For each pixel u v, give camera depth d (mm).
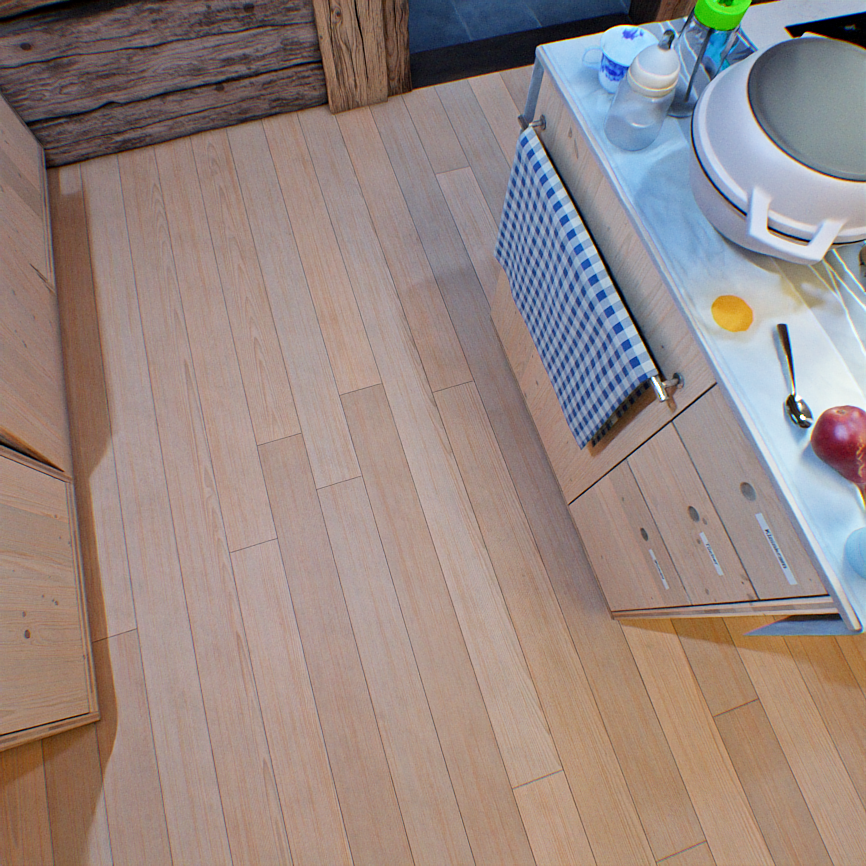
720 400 700
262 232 1843
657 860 1249
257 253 1814
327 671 1382
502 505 1534
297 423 1610
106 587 1444
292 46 1806
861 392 658
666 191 760
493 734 1337
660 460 892
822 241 570
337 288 1770
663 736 1339
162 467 1559
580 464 1247
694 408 760
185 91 1831
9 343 1257
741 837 1265
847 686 1380
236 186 1910
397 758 1317
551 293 993
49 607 1194
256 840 1254
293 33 1768
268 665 1385
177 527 1502
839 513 606
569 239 866
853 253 728
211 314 1732
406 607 1438
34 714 1050
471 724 1345
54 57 1607
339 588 1452
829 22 894
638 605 1151
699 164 620
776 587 695
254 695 1361
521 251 1083
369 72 1924
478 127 2017
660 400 765
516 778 1305
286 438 1594
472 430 1609
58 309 1733
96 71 1683
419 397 1643
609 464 1092
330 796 1288
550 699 1366
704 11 676
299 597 1443
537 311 1095
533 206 963
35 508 1248
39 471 1310
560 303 958
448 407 1633
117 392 1637
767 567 702
